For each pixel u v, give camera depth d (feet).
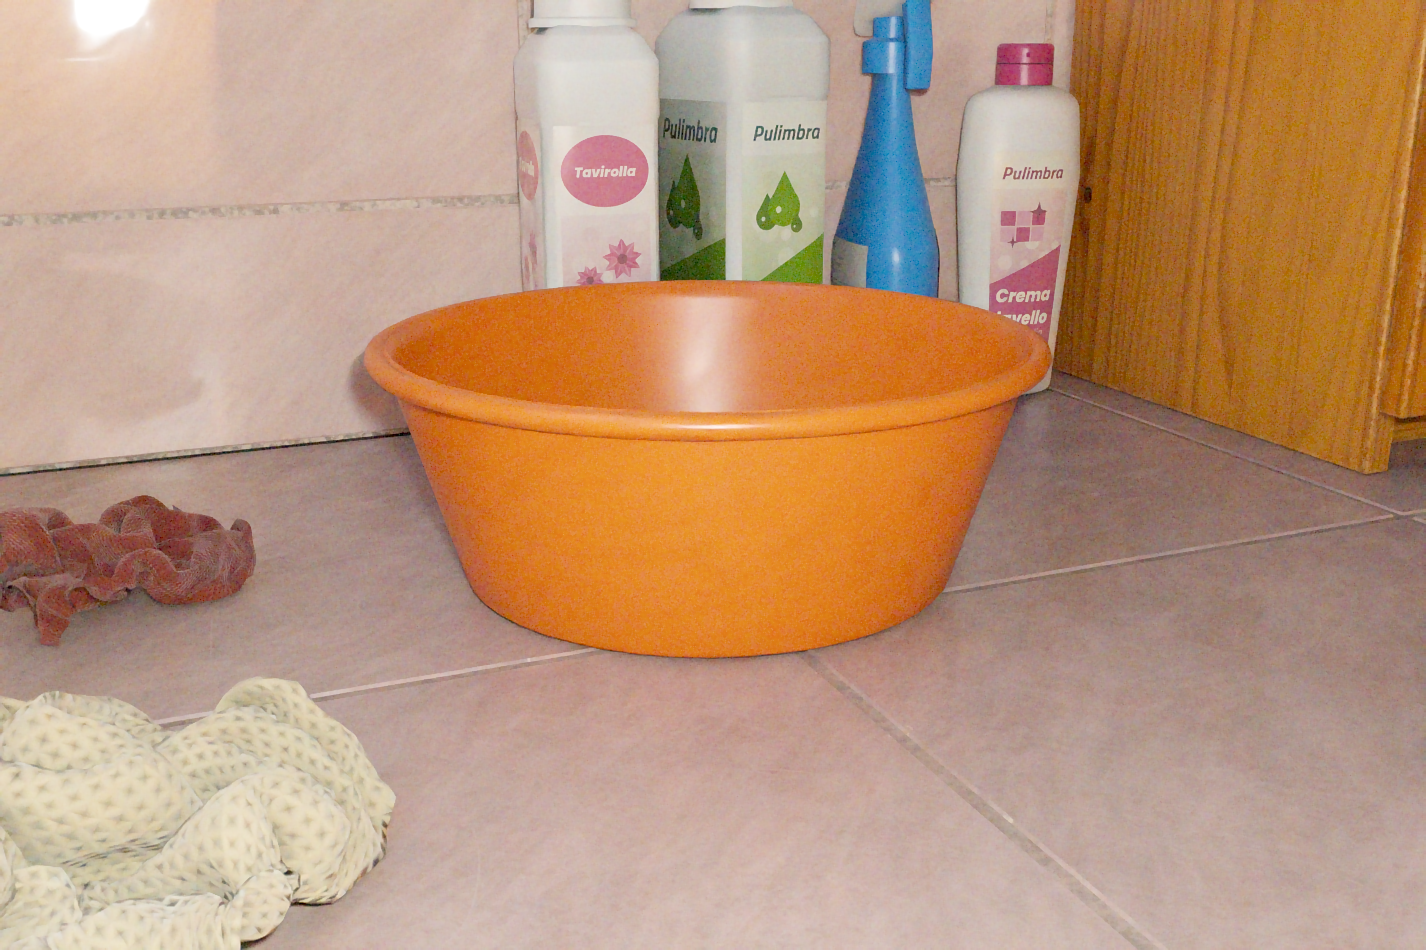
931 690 1.620
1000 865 1.276
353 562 2.021
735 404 2.320
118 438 2.487
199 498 2.304
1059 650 1.726
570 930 1.183
